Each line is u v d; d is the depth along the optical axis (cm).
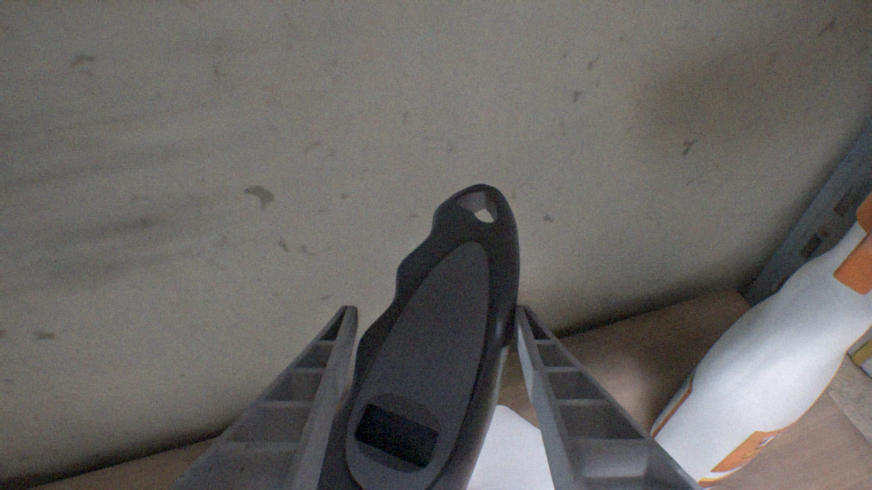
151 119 19.8
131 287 25.3
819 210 40.2
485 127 25.7
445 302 16.0
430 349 15.5
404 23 20.5
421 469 14.2
